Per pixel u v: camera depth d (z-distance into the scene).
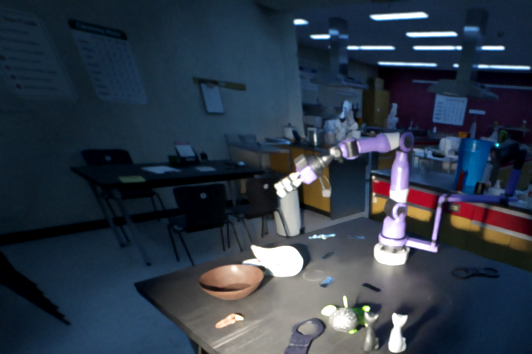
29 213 2.771
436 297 0.993
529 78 8.241
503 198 0.930
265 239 3.433
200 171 2.820
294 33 4.075
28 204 2.745
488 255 2.532
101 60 2.765
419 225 2.802
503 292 1.071
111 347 1.817
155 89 3.147
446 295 1.011
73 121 2.771
